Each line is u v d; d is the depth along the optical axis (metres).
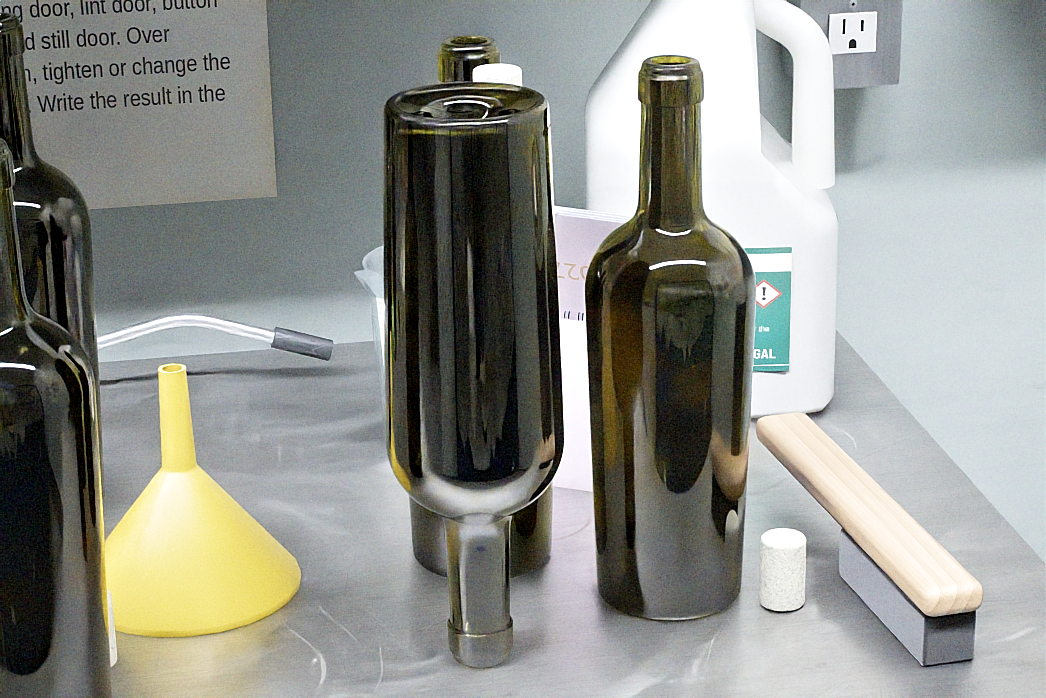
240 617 1.212
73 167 1.550
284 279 1.605
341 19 1.550
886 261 1.680
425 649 1.187
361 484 1.380
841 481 1.264
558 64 1.587
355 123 1.576
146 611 1.207
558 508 1.344
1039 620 1.204
